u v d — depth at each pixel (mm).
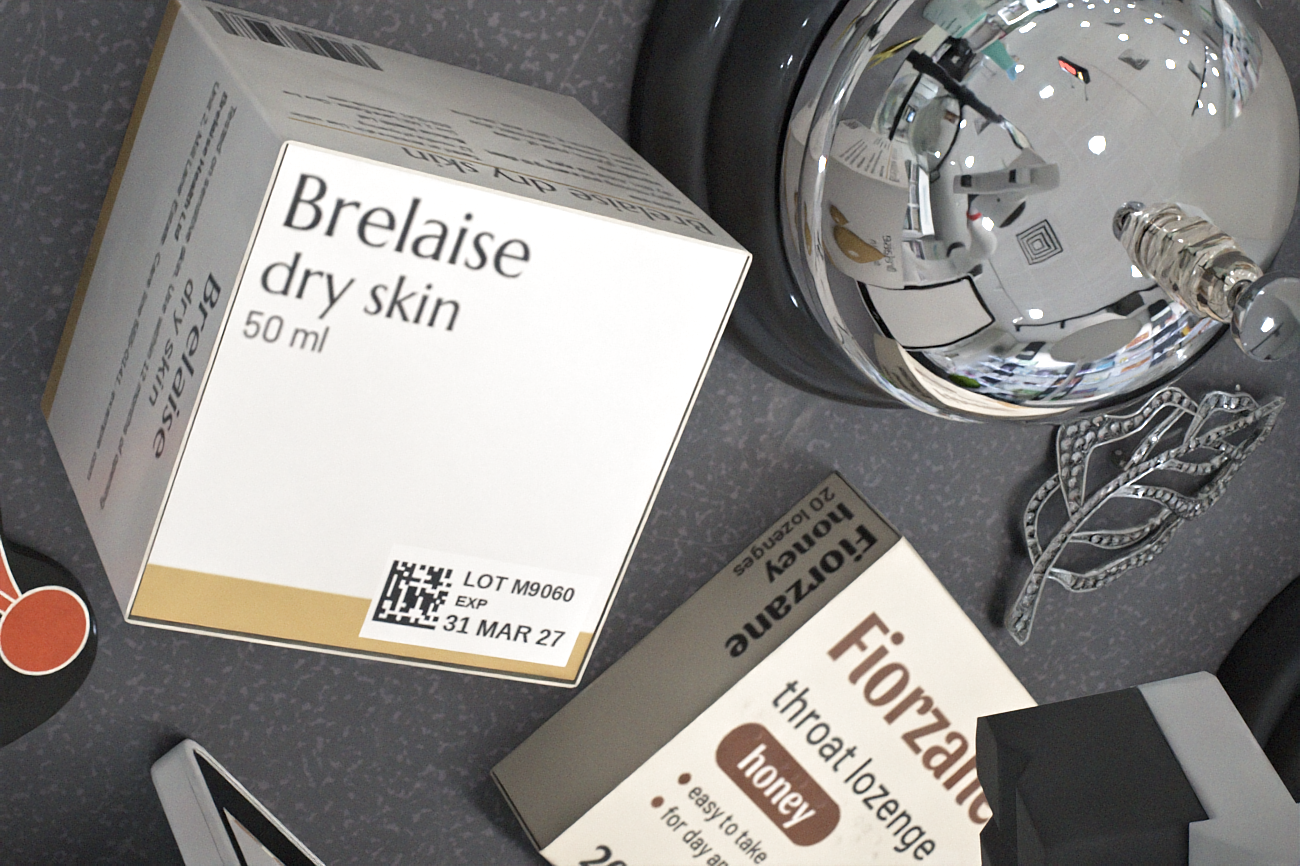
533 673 307
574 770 375
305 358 277
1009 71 300
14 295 325
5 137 315
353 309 277
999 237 303
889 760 384
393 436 286
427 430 287
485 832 392
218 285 275
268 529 285
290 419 280
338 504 287
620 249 286
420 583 296
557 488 297
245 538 284
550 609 304
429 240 277
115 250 314
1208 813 126
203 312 277
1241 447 412
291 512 285
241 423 278
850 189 312
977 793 395
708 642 377
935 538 400
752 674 367
